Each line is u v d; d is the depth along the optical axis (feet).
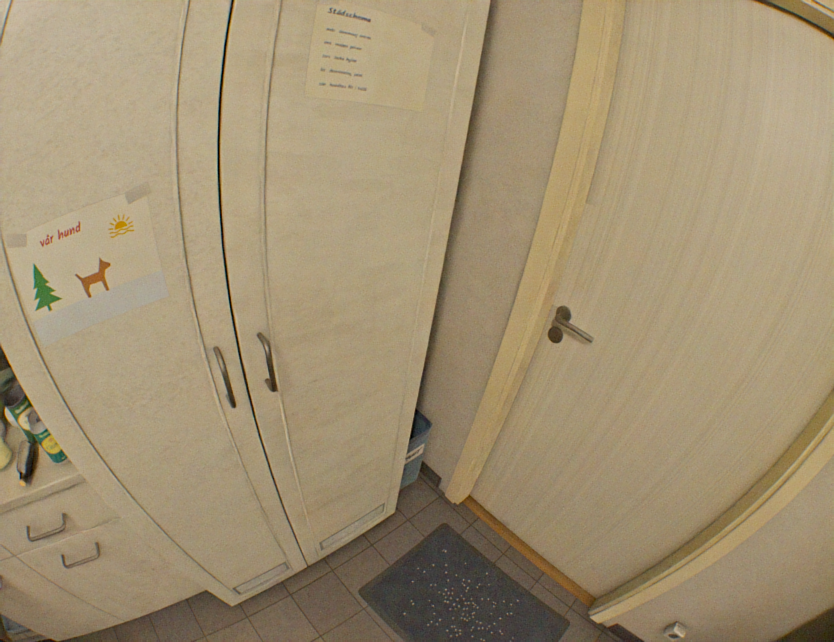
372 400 2.611
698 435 2.176
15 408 1.024
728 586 1.719
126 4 0.419
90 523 1.388
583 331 2.664
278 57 0.963
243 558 2.456
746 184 1.434
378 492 3.620
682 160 1.748
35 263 0.660
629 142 2.001
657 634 2.387
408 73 1.376
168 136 0.864
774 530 1.405
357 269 1.865
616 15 1.441
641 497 2.709
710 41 1.129
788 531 1.285
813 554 1.005
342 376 2.229
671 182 1.877
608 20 1.467
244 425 1.819
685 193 1.825
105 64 0.522
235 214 1.232
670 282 2.129
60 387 0.900
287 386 1.925
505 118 2.452
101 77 0.541
